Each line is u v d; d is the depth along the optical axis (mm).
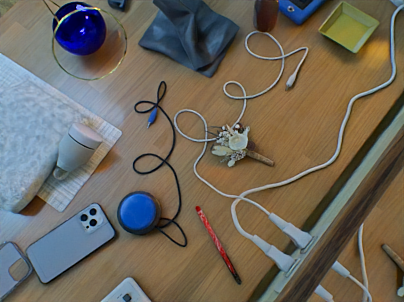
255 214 655
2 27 804
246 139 664
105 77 752
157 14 782
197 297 623
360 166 649
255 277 625
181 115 717
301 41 745
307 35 748
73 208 680
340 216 365
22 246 667
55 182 695
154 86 739
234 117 709
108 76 752
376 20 724
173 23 761
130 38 774
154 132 711
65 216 677
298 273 355
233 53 748
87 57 768
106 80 750
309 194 658
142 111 720
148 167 692
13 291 646
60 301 636
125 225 640
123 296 601
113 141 710
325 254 353
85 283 641
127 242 656
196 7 752
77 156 653
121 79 748
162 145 703
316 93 711
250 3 778
